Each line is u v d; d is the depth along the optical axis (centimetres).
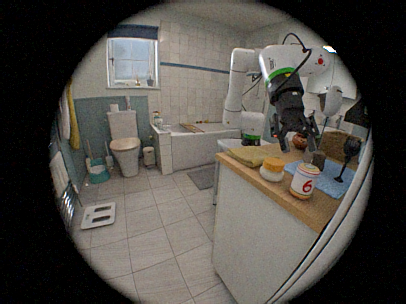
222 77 261.2
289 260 36.2
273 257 41.4
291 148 71.6
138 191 160.8
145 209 136.6
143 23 167.5
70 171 133.5
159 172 202.7
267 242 43.0
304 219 30.0
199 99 255.7
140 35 172.1
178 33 195.6
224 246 69.2
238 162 52.2
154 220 125.5
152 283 78.3
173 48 201.5
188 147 201.6
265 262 44.8
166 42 193.3
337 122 143.9
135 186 168.8
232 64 77.8
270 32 206.5
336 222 17.9
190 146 202.7
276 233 39.5
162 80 212.9
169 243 106.3
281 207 36.9
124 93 194.1
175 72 217.7
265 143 120.0
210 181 188.6
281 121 37.9
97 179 165.8
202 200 154.8
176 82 224.6
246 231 51.8
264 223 43.2
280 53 37.5
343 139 56.6
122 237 105.7
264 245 44.4
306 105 186.2
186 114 254.2
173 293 74.5
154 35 180.8
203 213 137.8
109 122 182.5
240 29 237.7
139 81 212.8
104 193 151.2
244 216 51.6
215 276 86.2
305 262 22.7
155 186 172.1
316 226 27.6
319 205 32.2
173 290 76.1
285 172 47.2
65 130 114.2
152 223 122.2
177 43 201.2
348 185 40.1
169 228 119.1
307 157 51.7
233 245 61.5
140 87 199.2
